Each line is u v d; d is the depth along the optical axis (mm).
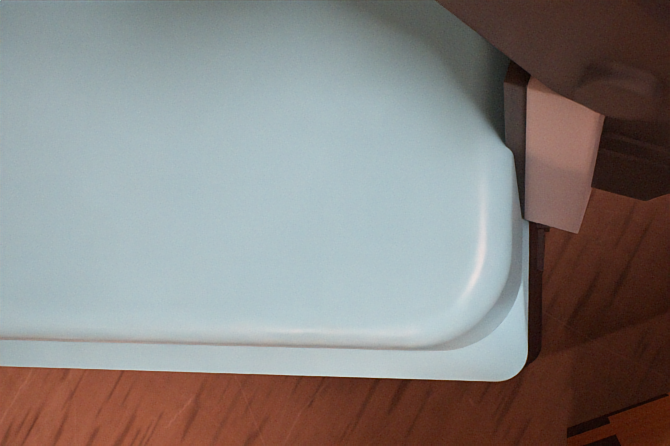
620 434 137
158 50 97
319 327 93
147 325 96
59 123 98
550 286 177
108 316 96
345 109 94
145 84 97
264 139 95
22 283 98
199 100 96
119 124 97
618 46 66
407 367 116
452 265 91
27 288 98
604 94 70
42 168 98
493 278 91
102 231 97
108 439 189
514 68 80
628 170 101
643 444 119
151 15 97
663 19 63
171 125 96
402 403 180
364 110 93
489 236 91
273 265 94
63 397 191
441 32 93
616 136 95
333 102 94
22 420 192
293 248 94
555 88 75
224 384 186
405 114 93
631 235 176
